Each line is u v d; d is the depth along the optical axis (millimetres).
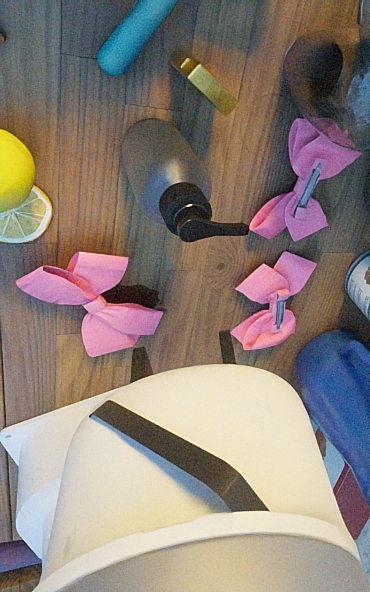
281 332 495
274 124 378
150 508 97
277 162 399
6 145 270
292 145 393
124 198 362
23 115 304
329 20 350
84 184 344
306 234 438
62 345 413
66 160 330
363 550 685
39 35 284
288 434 119
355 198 455
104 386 459
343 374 487
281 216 418
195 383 126
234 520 84
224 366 135
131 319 396
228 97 293
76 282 359
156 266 407
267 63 349
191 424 114
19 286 353
